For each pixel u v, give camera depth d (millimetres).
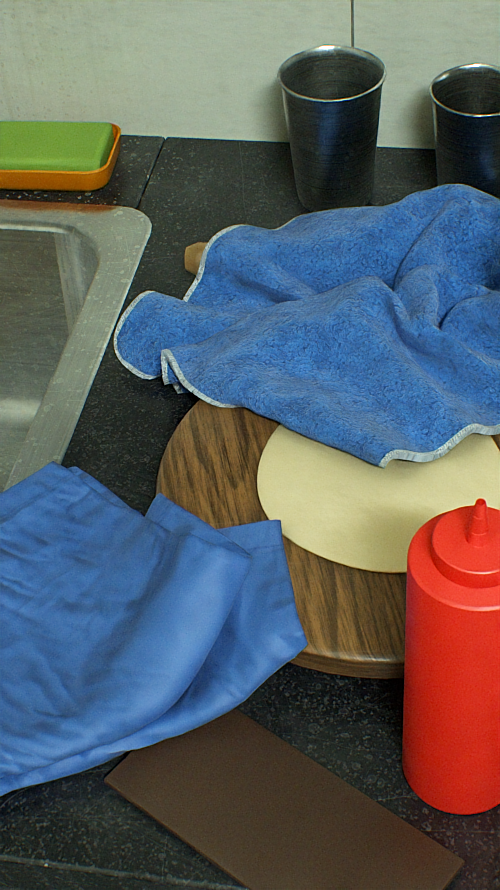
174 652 668
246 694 670
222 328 857
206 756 667
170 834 646
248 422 791
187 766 664
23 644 717
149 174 1044
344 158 950
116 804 659
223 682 673
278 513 734
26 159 1018
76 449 834
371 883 615
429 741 611
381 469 752
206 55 1026
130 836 647
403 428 762
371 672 675
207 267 914
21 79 1069
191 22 1009
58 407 860
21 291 1048
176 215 1002
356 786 659
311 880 618
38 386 1113
